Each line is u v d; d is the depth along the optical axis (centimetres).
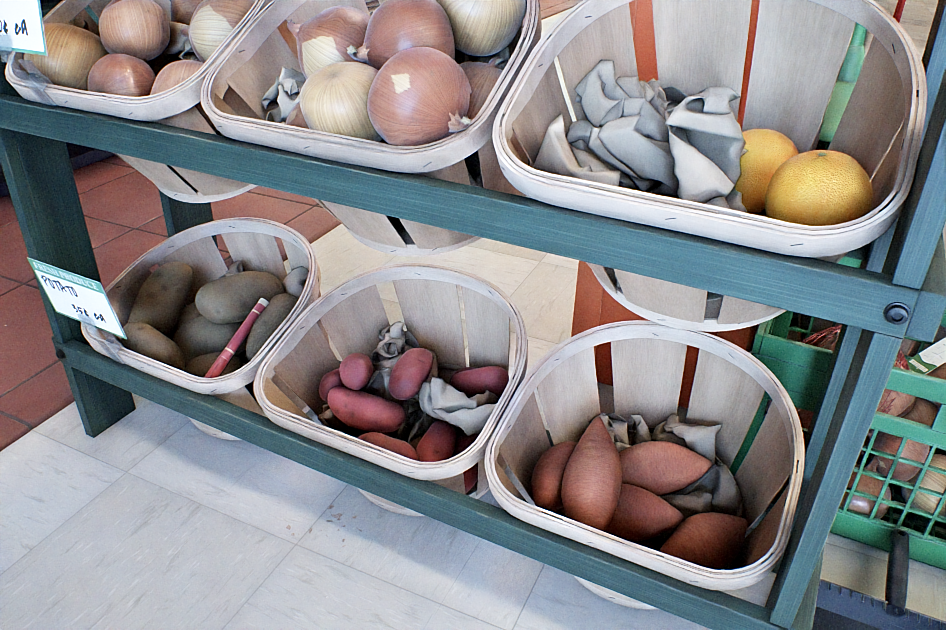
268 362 93.7
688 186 55.3
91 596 87.9
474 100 69.7
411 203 63.5
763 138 64.4
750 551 81.9
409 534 98.0
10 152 89.6
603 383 128.1
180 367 101.9
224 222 115.0
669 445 88.6
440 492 80.6
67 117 79.9
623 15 70.1
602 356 125.4
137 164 89.9
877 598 84.1
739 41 71.8
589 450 82.6
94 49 82.6
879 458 98.1
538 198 58.7
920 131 52.0
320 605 88.1
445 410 94.4
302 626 85.5
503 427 82.3
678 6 70.3
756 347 90.7
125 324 110.7
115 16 80.3
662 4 70.1
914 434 86.0
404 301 107.1
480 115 62.1
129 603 87.3
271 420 89.8
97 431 113.1
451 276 101.4
